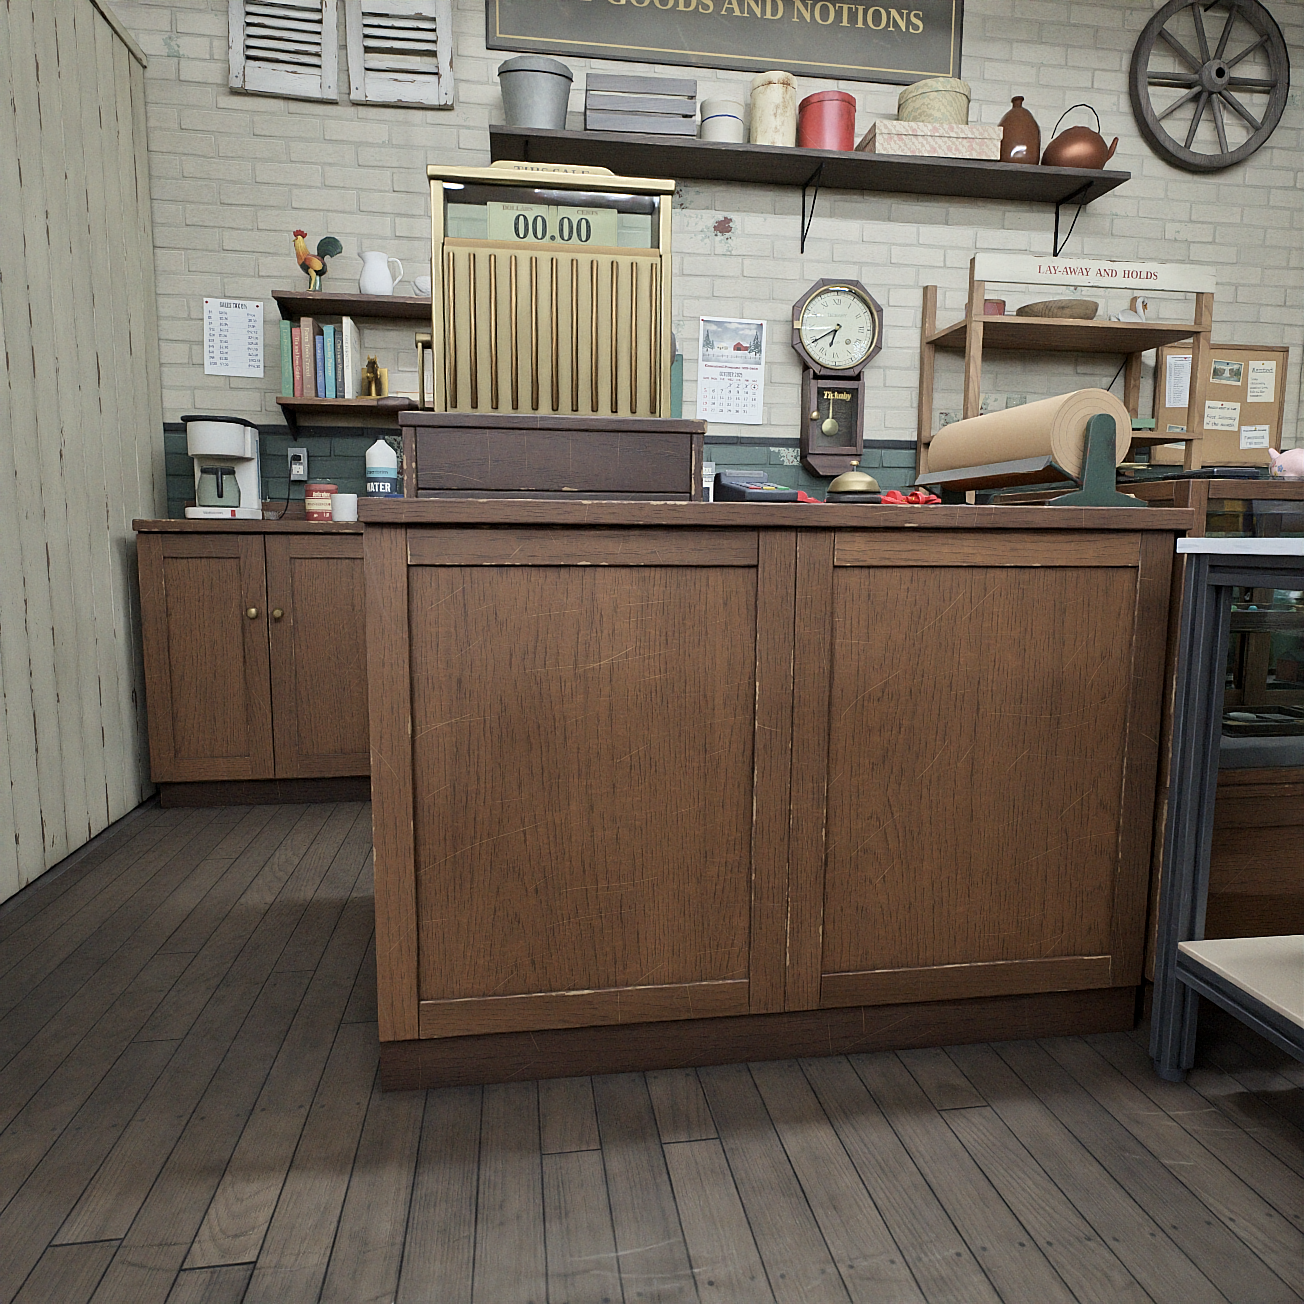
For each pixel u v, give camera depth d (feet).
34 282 7.384
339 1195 3.877
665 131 9.701
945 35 10.840
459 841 4.483
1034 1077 4.762
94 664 8.363
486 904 4.541
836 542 4.566
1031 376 11.555
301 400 9.587
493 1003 4.581
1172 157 11.299
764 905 4.740
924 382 11.197
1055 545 4.748
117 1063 4.832
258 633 9.096
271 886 7.277
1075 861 5.017
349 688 9.319
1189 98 11.238
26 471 7.230
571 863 4.583
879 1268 3.509
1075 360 11.630
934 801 4.845
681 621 4.521
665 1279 3.450
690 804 4.641
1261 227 11.799
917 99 10.259
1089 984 5.093
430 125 10.152
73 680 7.962
